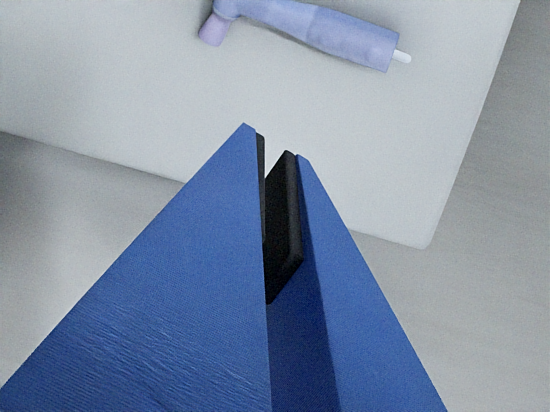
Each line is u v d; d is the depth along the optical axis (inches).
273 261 4.24
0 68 9.72
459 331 11.49
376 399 3.15
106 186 12.53
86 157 13.00
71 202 12.08
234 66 9.10
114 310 2.65
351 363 3.28
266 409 2.68
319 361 3.32
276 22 8.31
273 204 4.77
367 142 9.32
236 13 8.41
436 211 9.67
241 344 2.93
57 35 9.30
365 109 9.08
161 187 12.77
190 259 3.23
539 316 12.06
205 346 2.78
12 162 12.54
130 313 2.69
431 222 9.77
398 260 12.48
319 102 9.15
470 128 8.97
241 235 3.69
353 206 9.86
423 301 11.85
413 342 11.16
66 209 11.93
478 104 8.78
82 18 9.11
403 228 9.90
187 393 2.50
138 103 9.63
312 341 3.49
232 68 9.12
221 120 9.54
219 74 9.19
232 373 2.74
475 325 11.65
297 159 5.10
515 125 16.63
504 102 17.35
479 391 10.65
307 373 3.37
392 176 9.51
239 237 3.66
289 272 4.11
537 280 12.74
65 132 10.09
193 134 9.73
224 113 9.48
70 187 12.34
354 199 9.80
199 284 3.11
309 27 8.20
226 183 4.10
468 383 10.73
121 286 2.79
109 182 12.62
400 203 9.70
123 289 2.78
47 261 11.02
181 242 3.31
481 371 10.95
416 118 9.01
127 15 8.98
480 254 12.98
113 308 2.65
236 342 2.92
